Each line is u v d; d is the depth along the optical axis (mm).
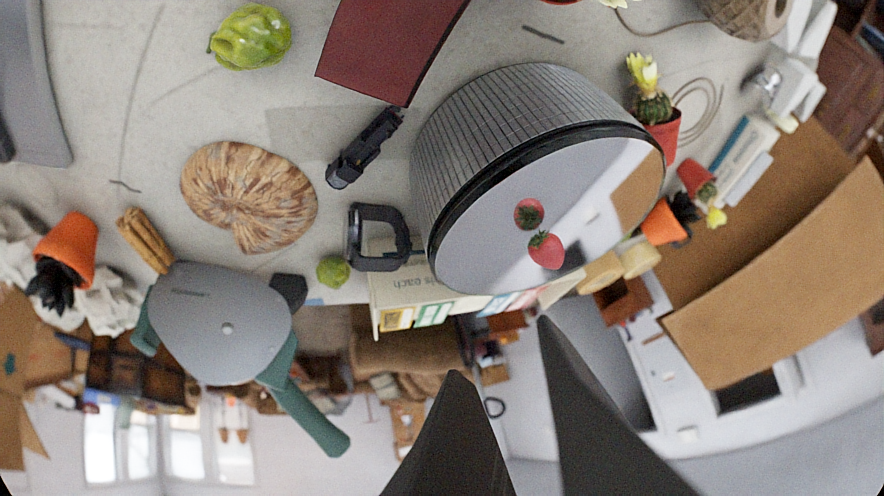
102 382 699
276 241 243
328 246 296
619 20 145
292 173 196
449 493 51
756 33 87
